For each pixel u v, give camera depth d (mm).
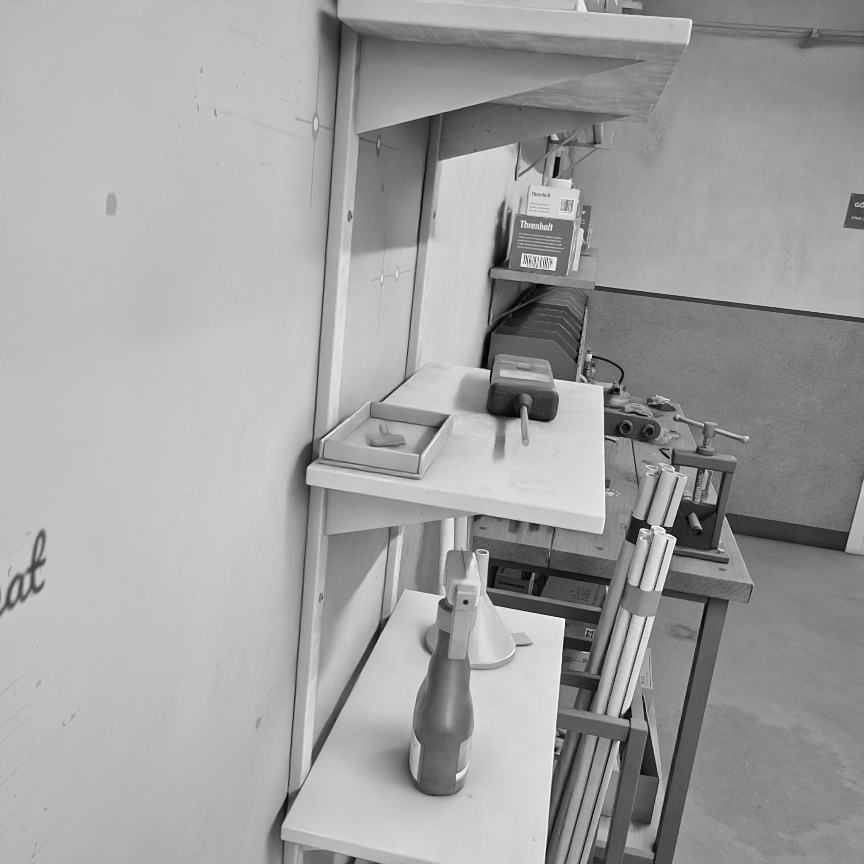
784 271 4198
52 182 291
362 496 648
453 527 1407
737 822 2362
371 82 571
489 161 1478
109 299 336
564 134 2500
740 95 4042
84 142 306
